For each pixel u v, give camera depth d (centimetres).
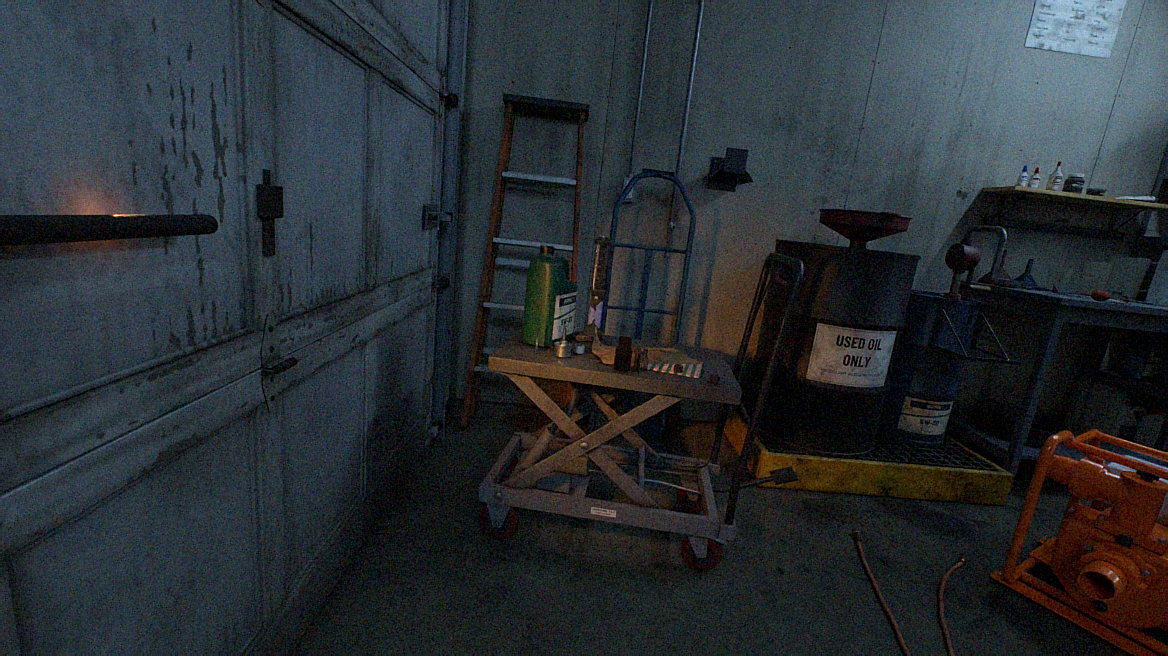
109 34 57.3
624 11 228.9
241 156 80.8
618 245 222.4
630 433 183.8
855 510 200.4
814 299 204.2
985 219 255.1
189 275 72.9
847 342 201.6
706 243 253.2
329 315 114.1
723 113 240.3
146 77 62.7
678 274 256.0
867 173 249.3
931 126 245.7
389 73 134.4
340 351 121.6
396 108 145.2
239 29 77.2
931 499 214.6
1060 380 278.0
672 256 253.9
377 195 134.6
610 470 150.6
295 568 112.7
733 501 145.5
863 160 247.8
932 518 201.0
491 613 129.8
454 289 252.0
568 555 155.1
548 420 252.7
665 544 165.7
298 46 94.1
